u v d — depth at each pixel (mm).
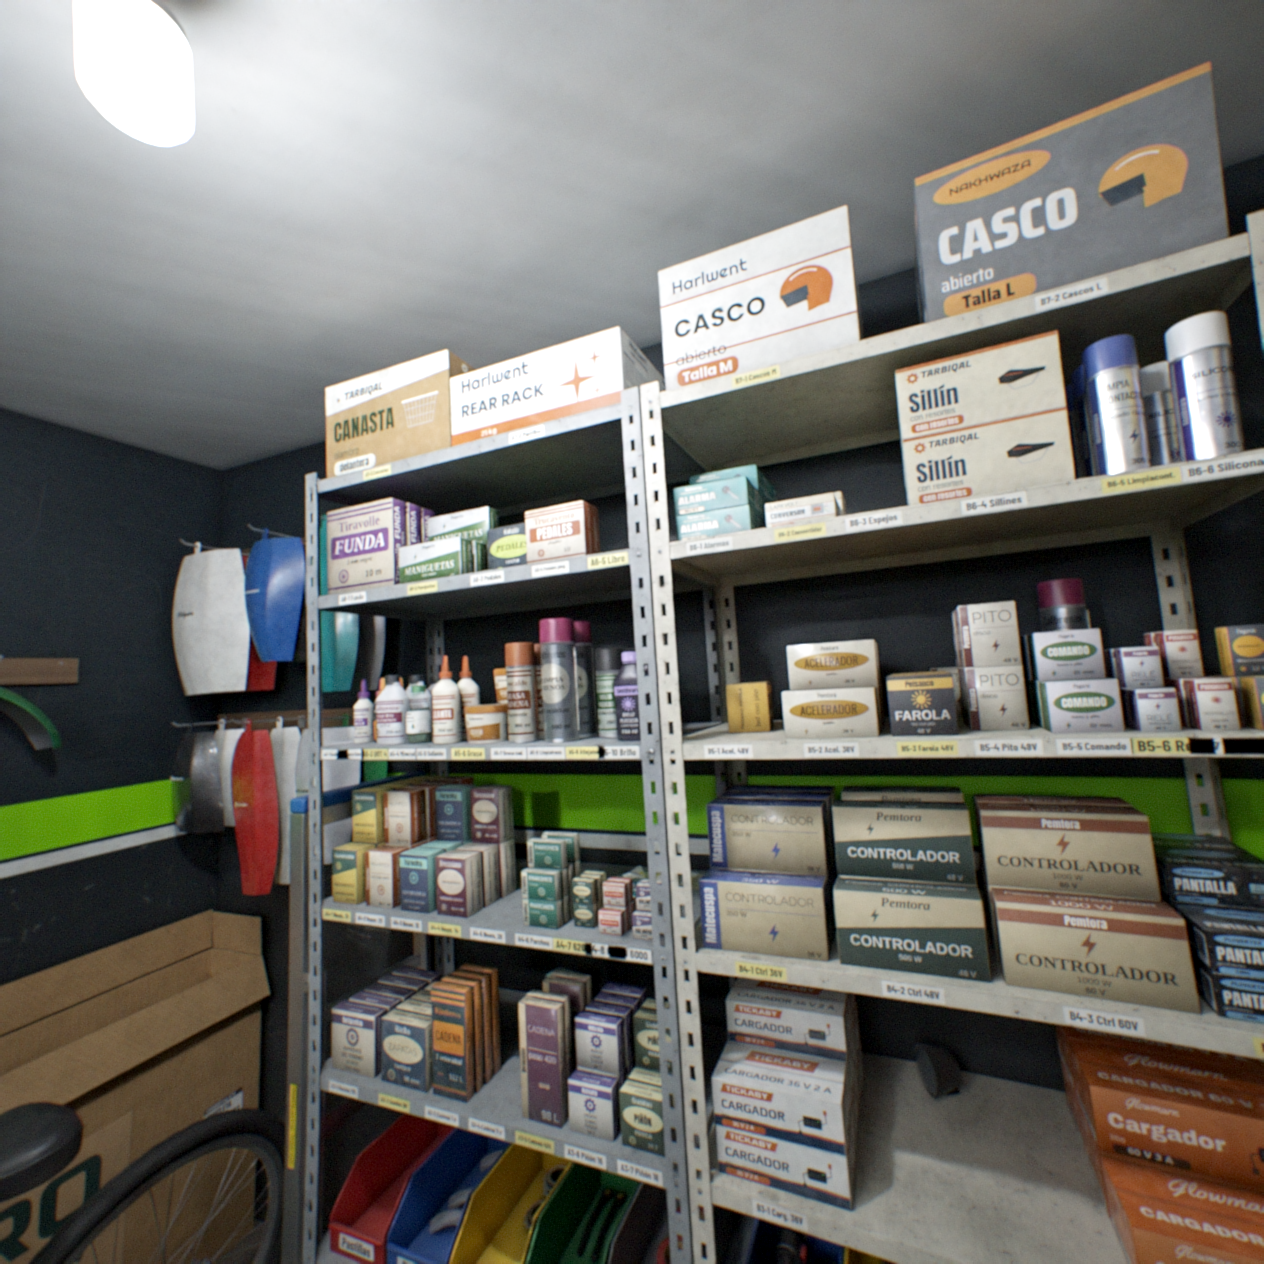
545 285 1276
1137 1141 852
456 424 1267
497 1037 1244
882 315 1312
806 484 1354
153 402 1679
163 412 1737
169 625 1985
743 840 1042
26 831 1642
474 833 1319
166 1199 1648
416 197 1034
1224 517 1065
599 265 1225
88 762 1767
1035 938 814
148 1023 1622
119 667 1853
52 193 1009
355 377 1598
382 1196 1373
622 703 1085
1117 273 809
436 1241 1255
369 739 1401
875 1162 964
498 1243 1240
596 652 1188
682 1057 969
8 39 788
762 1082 952
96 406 1690
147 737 1901
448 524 1376
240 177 984
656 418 1060
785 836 1014
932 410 907
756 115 922
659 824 1010
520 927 1121
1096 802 913
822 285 983
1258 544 1045
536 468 1388
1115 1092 864
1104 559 1127
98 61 621
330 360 1512
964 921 848
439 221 1088
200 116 886
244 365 1516
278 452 2051
